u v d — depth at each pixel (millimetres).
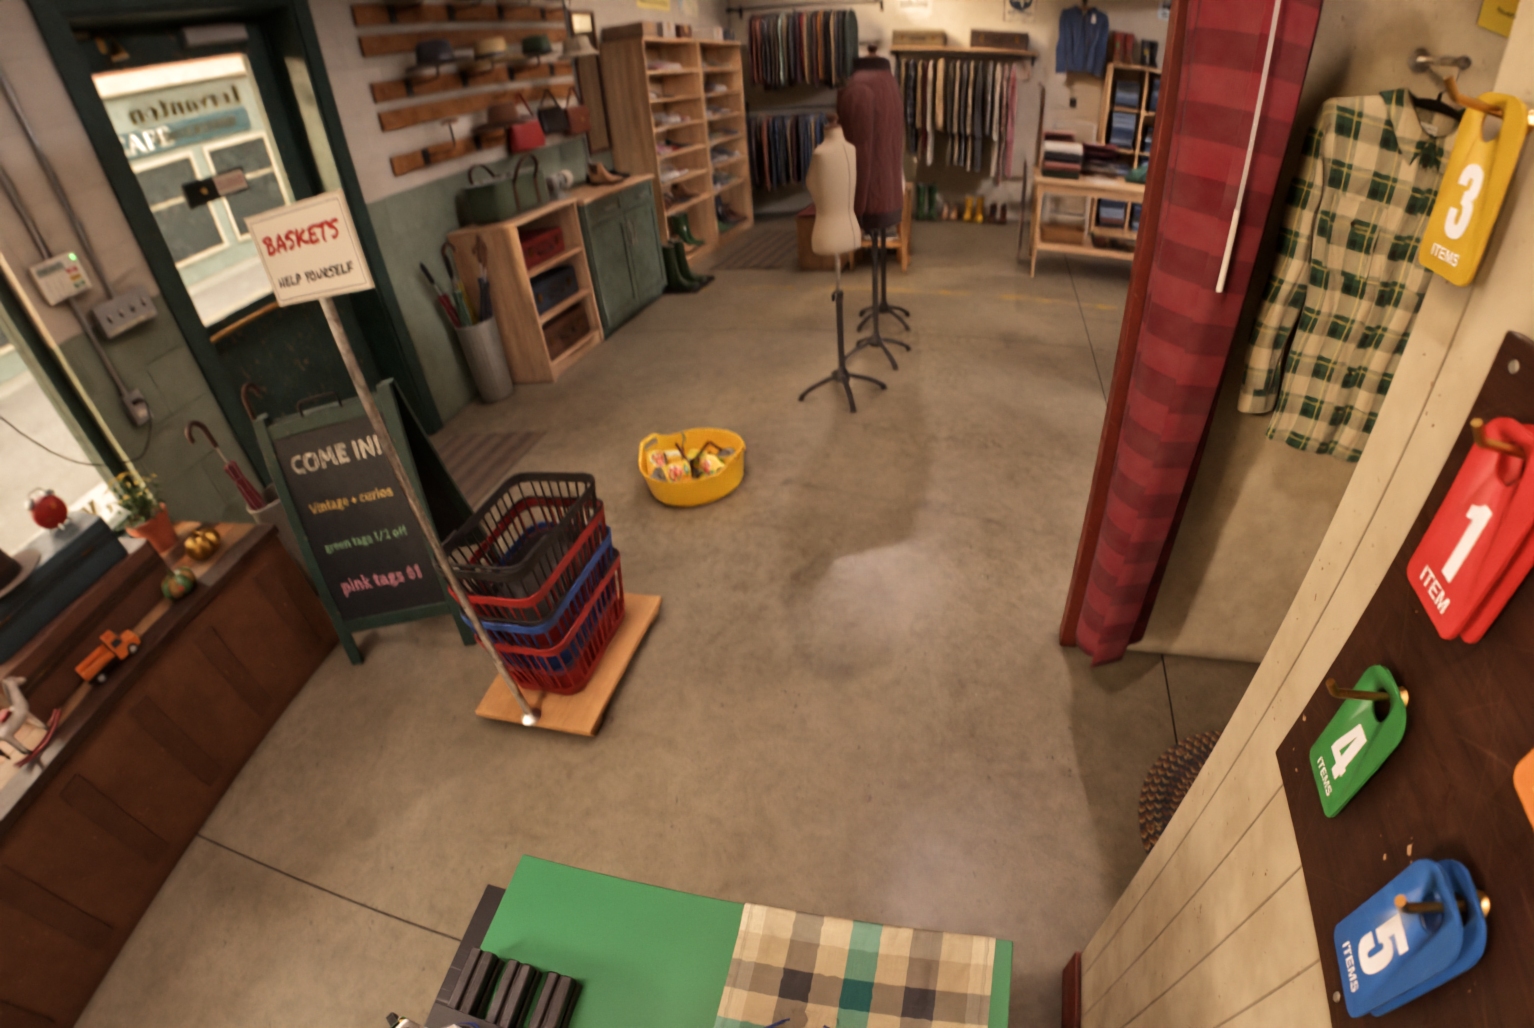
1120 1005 903
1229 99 808
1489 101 239
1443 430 344
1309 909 454
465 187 2688
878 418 2985
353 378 965
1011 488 2586
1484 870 265
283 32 1572
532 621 1508
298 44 1616
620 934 674
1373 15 786
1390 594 383
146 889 1184
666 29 3729
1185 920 715
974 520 2428
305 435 1484
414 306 2695
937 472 2657
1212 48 775
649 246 4074
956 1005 636
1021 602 2120
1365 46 828
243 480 1712
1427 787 324
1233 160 844
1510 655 268
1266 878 537
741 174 5797
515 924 669
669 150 4327
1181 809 793
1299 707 524
